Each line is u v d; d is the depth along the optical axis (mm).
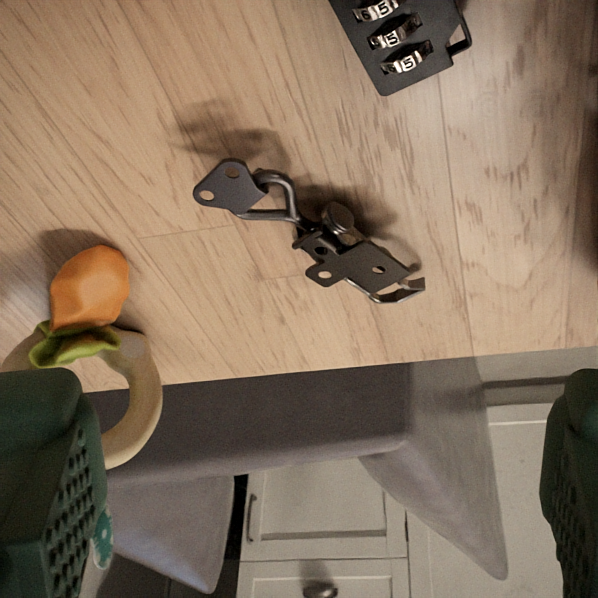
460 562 1913
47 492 105
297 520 2096
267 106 223
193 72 214
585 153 235
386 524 2012
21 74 219
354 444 892
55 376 123
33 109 230
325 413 924
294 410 945
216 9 197
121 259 286
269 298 312
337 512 2077
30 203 267
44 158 248
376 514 2044
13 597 97
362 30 184
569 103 219
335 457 916
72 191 260
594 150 234
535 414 2082
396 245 277
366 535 2018
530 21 197
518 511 1949
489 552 1239
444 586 1891
